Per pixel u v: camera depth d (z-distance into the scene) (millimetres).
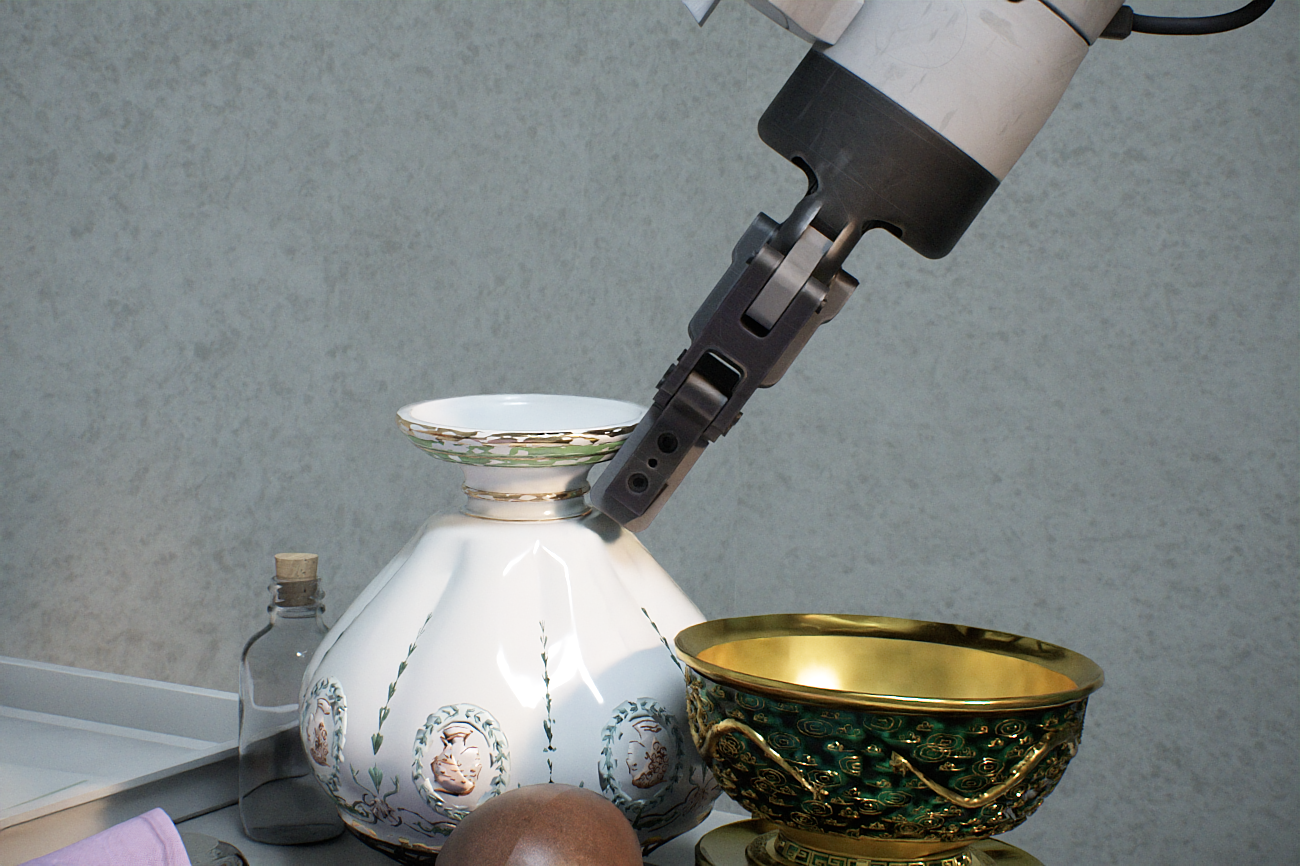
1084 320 1774
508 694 847
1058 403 1790
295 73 1521
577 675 853
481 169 1665
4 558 1372
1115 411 1767
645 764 852
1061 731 789
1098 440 1776
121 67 1411
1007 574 1821
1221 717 1744
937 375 1838
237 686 1522
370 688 865
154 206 1439
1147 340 1751
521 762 842
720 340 839
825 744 771
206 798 1000
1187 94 1722
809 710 771
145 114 1428
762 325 836
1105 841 1797
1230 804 1745
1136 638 1772
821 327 1886
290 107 1519
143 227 1433
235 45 1479
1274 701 1723
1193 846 1762
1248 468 1720
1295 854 1724
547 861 775
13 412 1369
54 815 931
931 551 1852
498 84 1672
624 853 794
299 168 1530
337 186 1557
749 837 846
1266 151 1696
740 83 1896
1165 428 1749
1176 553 1752
